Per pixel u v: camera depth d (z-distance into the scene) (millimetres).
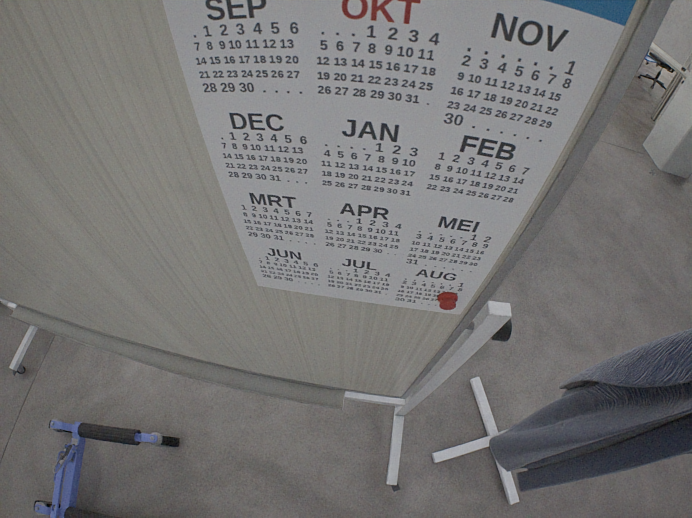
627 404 499
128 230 463
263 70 236
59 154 340
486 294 443
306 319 616
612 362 540
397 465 1187
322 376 953
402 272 437
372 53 214
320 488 1217
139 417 1343
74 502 1036
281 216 382
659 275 1833
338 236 396
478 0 169
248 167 325
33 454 1167
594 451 576
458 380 1488
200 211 397
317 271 468
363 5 186
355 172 311
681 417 384
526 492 1175
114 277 630
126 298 723
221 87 252
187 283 580
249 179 339
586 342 1577
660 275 1833
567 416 681
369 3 184
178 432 1320
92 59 232
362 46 210
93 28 207
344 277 470
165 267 543
